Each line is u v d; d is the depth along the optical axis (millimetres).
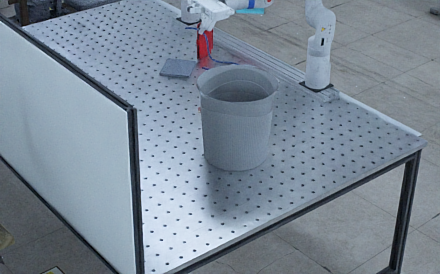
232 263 3567
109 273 3497
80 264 3547
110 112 1983
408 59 5457
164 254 2332
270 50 5555
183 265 2302
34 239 3697
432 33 5858
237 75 2798
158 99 3166
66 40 3659
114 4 4054
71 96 2145
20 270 3505
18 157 2655
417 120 4717
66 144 2280
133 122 1954
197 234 2416
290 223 3828
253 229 2446
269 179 2680
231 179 2677
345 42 5691
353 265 3562
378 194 4046
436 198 4020
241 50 3508
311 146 2867
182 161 2771
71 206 2403
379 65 5367
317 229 3789
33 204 3938
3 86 2556
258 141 2681
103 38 3680
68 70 2117
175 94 3204
